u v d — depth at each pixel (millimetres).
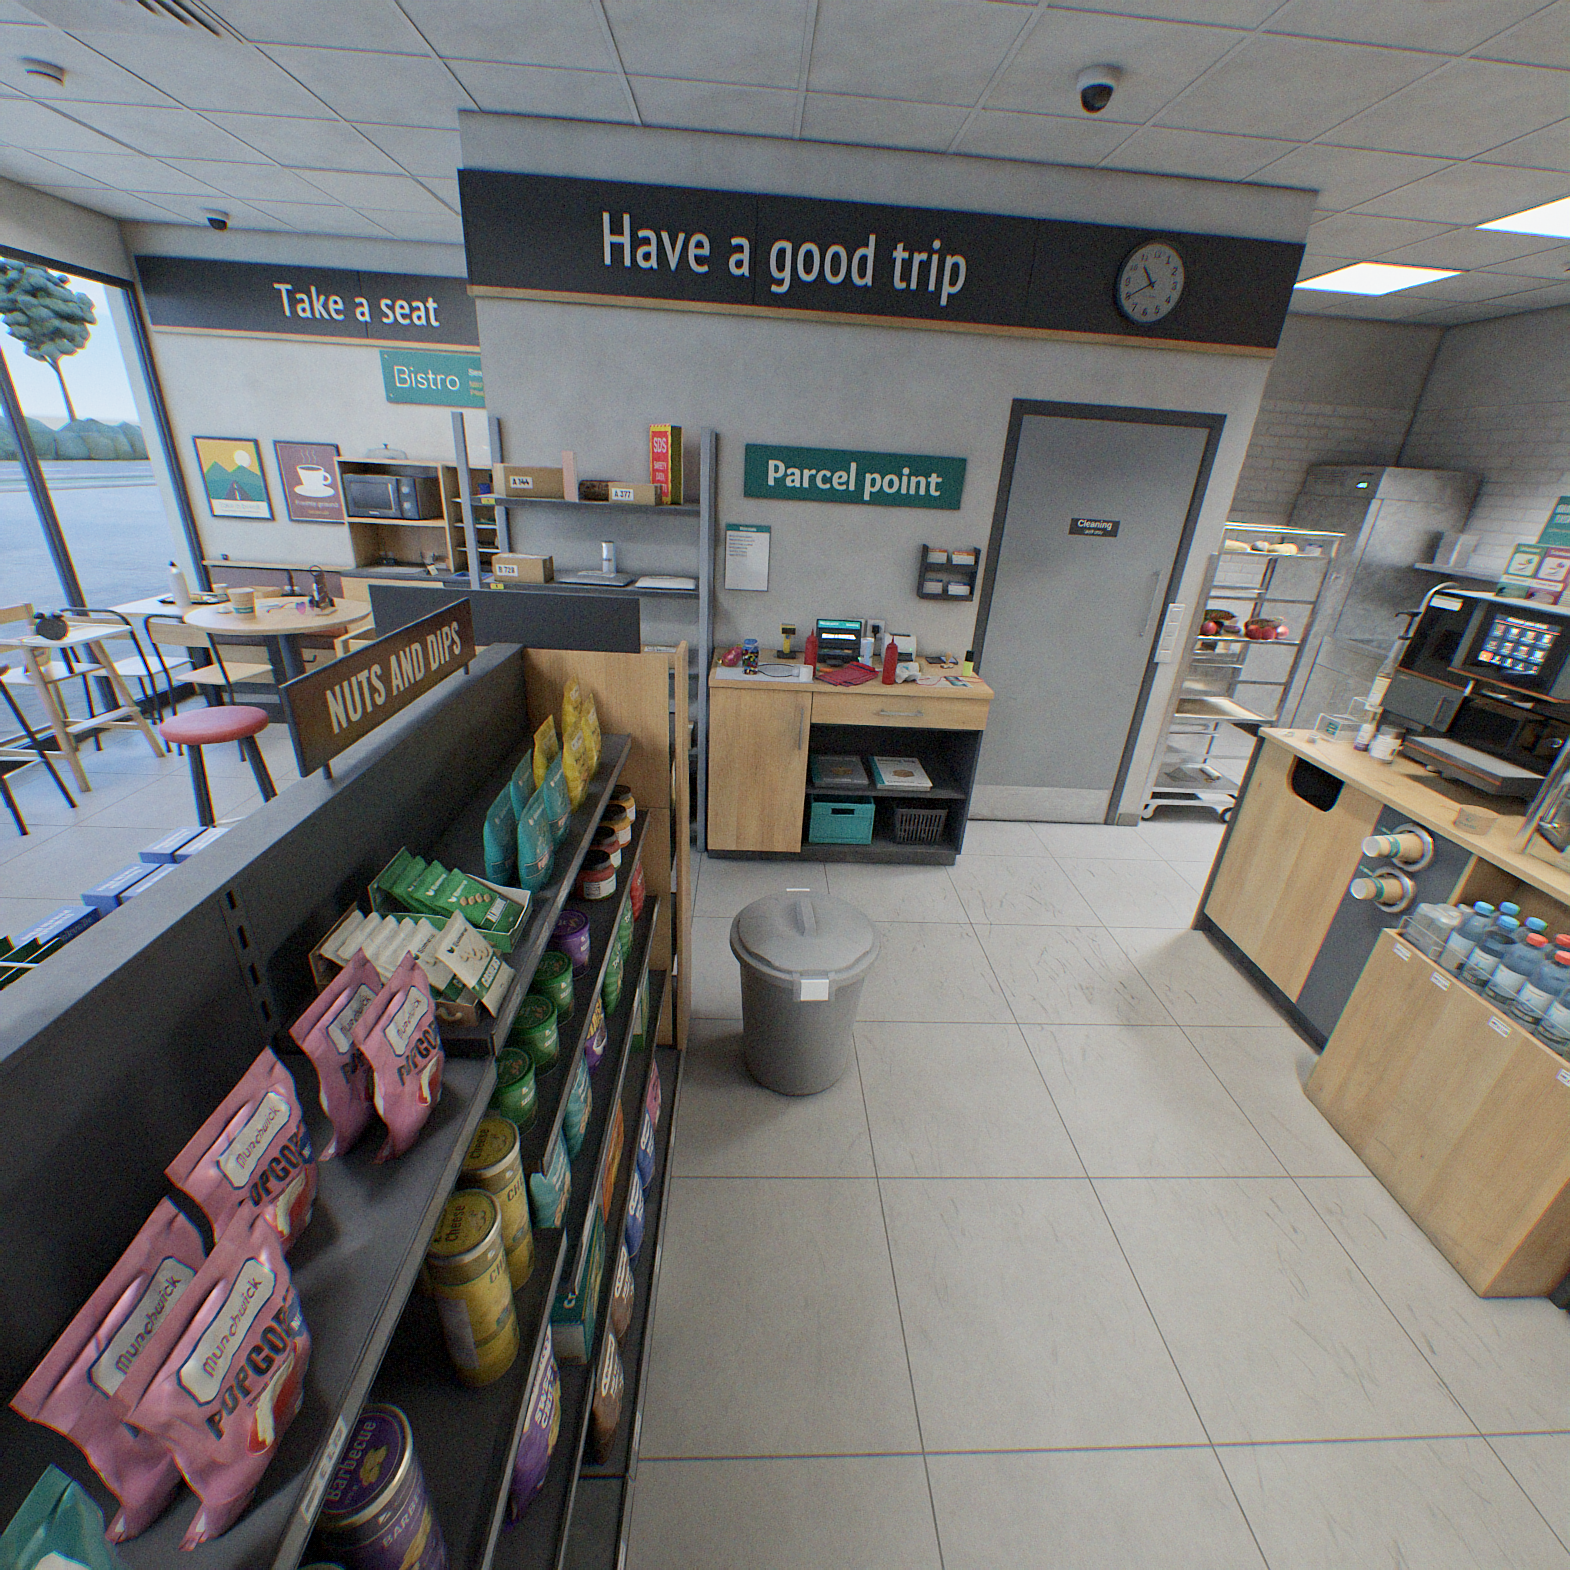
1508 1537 1327
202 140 3064
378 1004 674
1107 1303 1680
